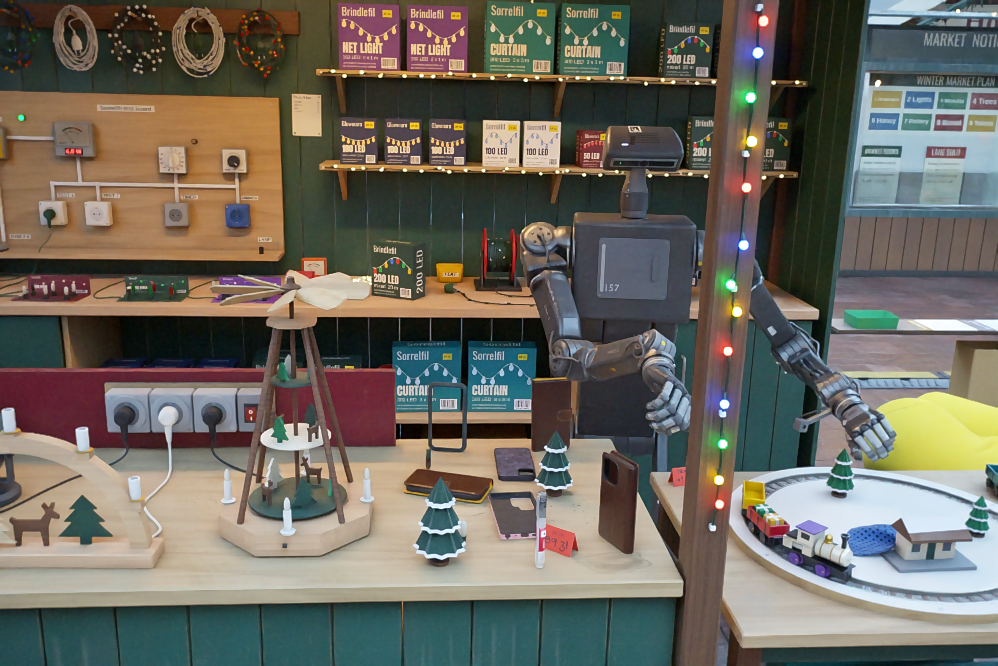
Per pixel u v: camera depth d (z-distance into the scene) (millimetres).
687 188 3575
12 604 1391
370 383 1939
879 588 1627
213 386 1906
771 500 1955
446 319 3644
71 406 1908
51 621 1430
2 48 3208
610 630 1503
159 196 3407
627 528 1527
